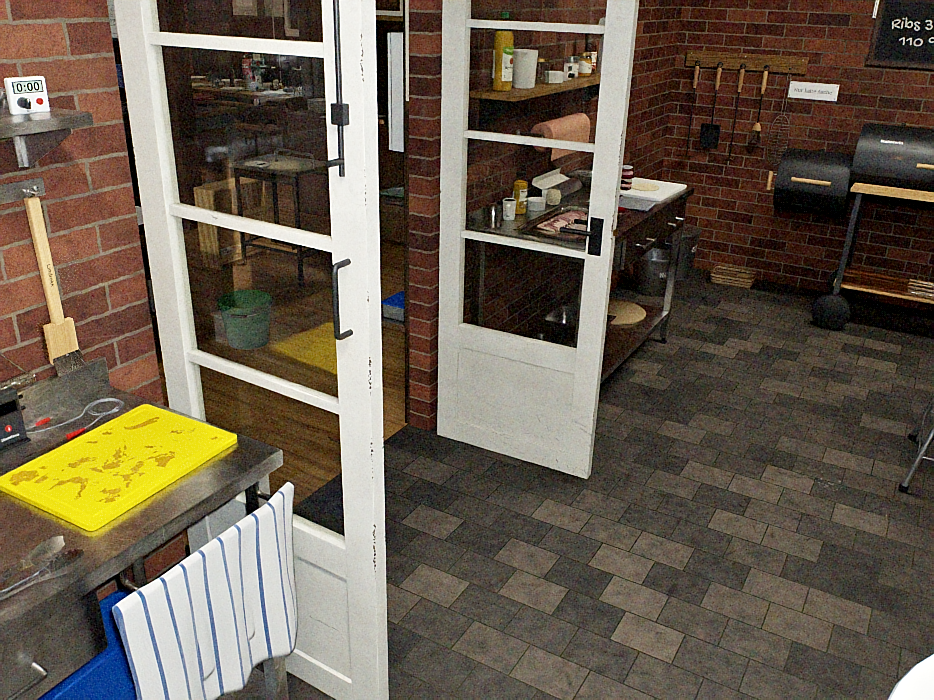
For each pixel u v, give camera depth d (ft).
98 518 5.072
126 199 6.705
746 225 18.742
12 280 6.009
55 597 4.512
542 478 11.099
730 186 18.624
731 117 18.094
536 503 10.557
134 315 7.046
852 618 8.716
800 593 9.068
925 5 15.534
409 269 11.345
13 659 4.401
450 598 8.880
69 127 5.349
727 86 17.912
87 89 6.175
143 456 5.746
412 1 9.903
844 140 17.096
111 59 6.290
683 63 18.218
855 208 15.707
